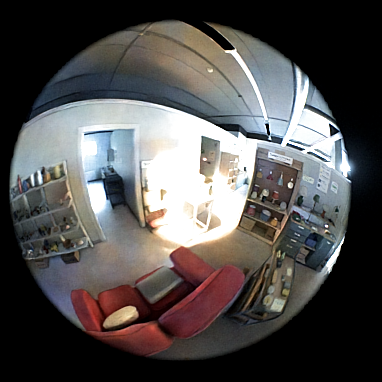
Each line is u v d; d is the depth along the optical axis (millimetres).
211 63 828
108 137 5316
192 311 306
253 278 912
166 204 2352
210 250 1808
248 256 1547
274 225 1630
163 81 1590
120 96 1984
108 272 1118
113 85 1316
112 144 4052
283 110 1376
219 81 1391
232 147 4315
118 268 1253
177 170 2554
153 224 2302
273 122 2501
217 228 2428
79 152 1058
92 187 4456
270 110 1800
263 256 1448
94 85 980
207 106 3015
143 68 994
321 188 751
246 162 6023
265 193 1784
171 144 2199
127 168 2386
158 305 595
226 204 3618
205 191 2800
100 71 623
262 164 1929
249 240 1951
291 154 1311
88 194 1347
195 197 1980
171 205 2268
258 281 668
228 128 4844
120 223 2357
